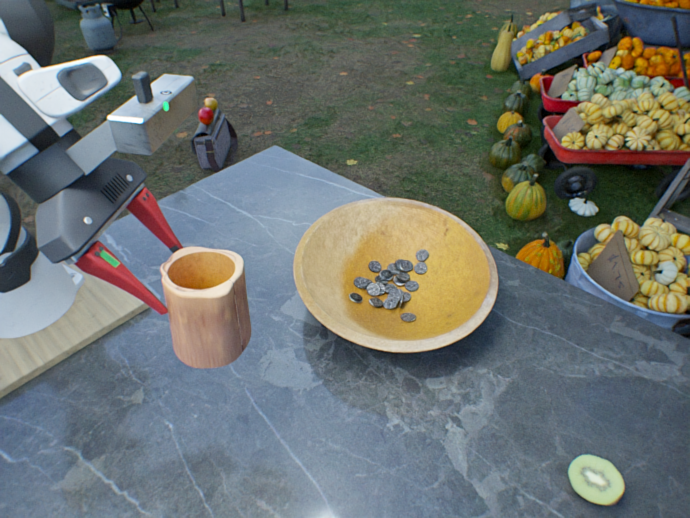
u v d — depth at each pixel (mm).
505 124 3169
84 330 731
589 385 661
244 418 629
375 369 687
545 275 838
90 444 604
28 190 340
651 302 1624
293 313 776
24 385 674
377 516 532
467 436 605
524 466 574
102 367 697
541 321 754
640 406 635
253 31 5366
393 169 2902
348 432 611
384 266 833
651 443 594
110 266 362
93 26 4562
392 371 684
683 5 3214
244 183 1096
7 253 659
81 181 355
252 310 782
